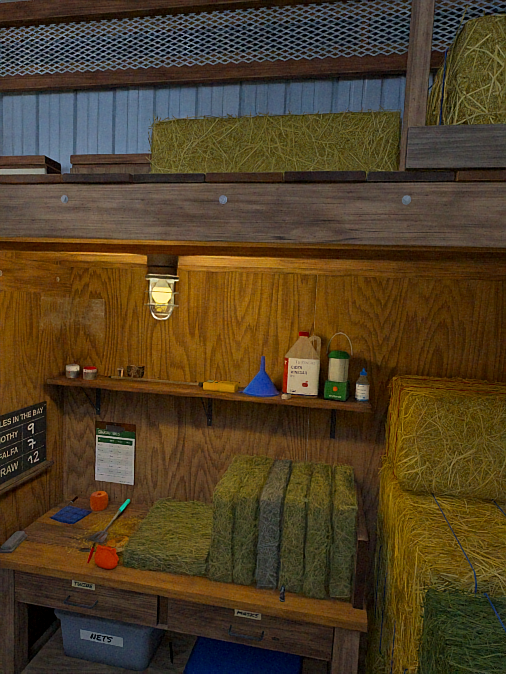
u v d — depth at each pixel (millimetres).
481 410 1476
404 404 1550
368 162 1474
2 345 1865
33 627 2193
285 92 2168
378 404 2021
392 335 1985
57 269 2136
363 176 979
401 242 986
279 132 1526
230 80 2152
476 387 1723
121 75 2227
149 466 2263
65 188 1128
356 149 1481
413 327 1965
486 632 901
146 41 2385
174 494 2249
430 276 1896
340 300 2015
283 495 1663
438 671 914
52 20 2238
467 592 1087
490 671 802
